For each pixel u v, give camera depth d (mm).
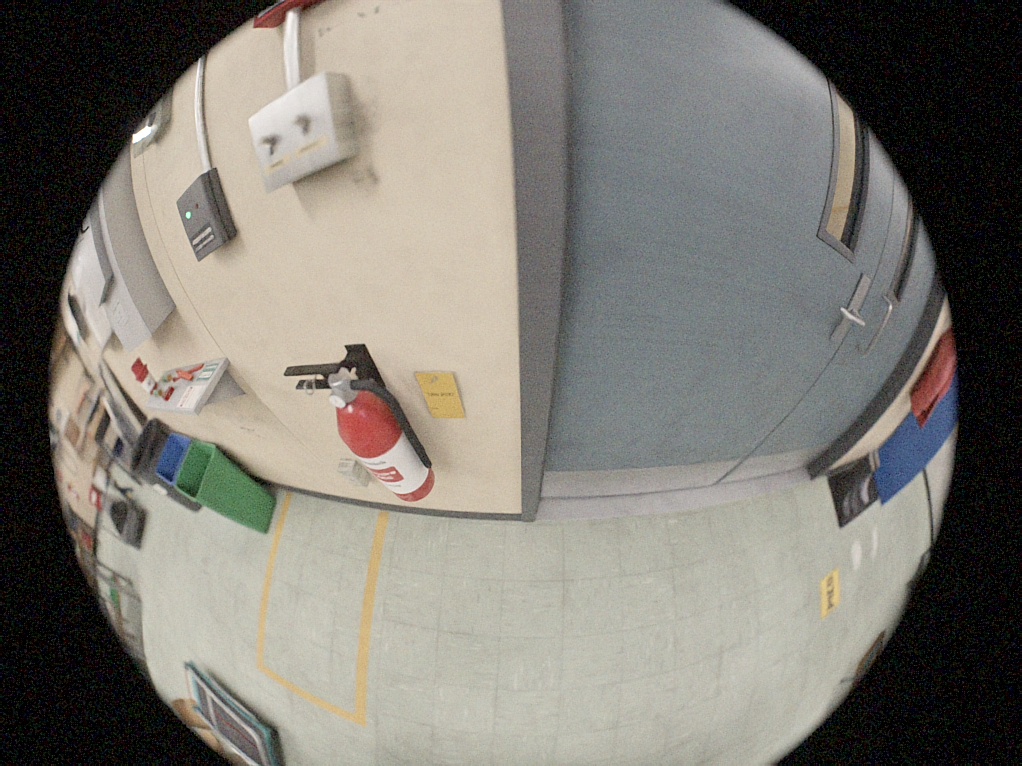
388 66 114
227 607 695
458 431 576
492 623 830
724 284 363
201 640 468
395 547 1024
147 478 627
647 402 619
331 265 293
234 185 171
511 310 348
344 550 1004
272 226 235
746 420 660
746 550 847
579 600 863
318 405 535
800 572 668
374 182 218
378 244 277
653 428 703
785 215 228
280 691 479
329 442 667
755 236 280
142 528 762
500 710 589
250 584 822
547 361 397
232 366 443
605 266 378
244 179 171
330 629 767
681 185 259
